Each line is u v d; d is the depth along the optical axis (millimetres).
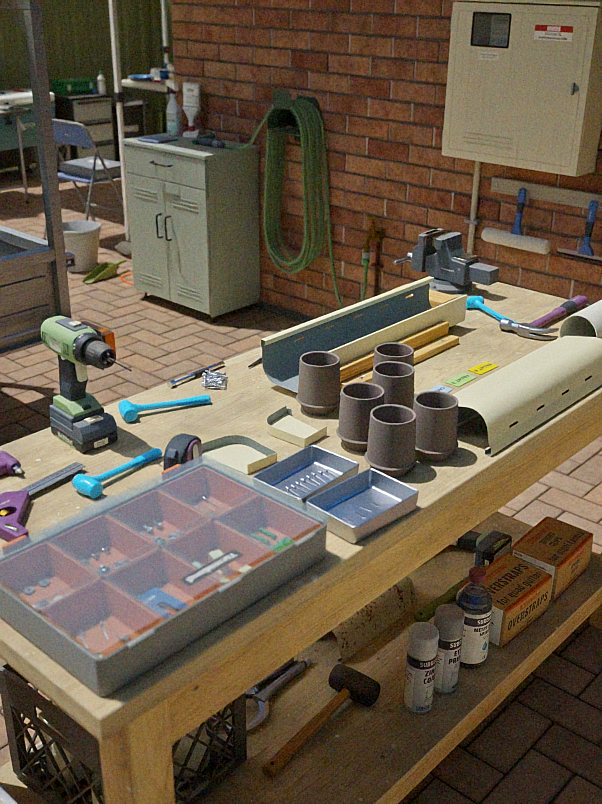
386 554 1585
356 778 1876
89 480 1563
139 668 1170
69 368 1694
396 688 2110
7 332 3059
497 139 3637
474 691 2103
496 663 2188
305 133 4291
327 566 1398
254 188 4760
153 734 1228
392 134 4141
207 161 4476
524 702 2383
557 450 1998
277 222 4713
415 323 2151
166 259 4891
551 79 3415
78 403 1727
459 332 2290
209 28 4693
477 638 2126
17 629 1249
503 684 2144
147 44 9039
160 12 8916
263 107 4612
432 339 2188
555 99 3428
